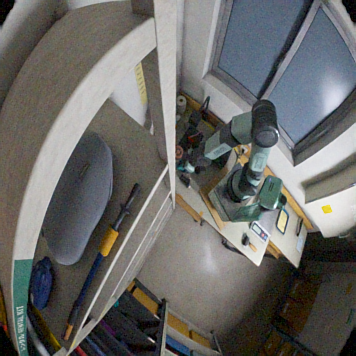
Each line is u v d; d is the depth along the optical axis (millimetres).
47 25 121
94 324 477
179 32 679
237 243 976
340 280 570
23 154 54
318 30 189
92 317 512
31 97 67
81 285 298
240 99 899
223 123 1098
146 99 803
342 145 327
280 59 485
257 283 1625
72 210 283
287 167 856
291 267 1649
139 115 829
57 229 261
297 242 964
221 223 998
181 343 1033
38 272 211
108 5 102
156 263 1693
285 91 604
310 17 182
